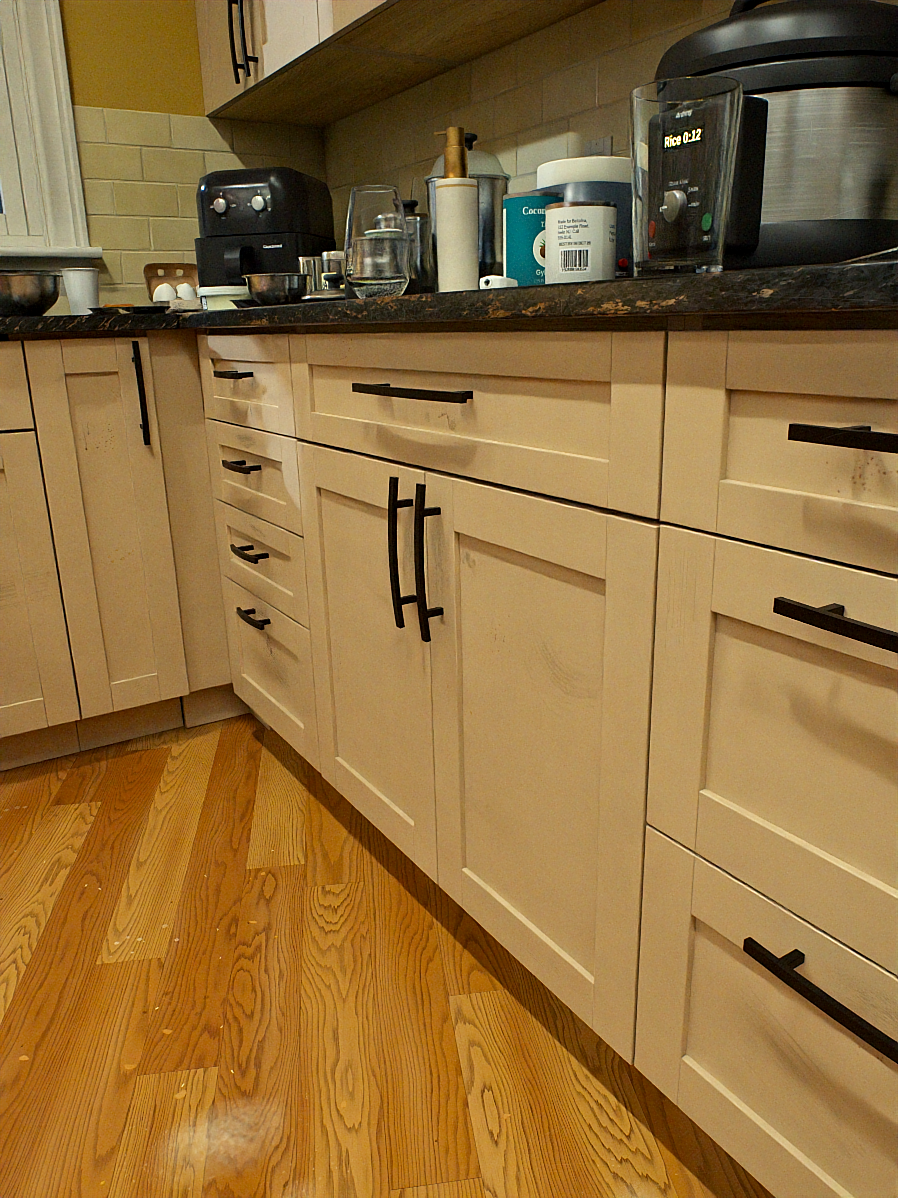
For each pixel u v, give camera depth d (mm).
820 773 697
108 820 1700
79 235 2177
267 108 2208
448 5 1520
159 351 1797
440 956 1314
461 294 933
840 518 634
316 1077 1105
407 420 1140
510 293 864
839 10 833
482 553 1048
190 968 1300
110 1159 999
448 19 1591
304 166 2438
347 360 1234
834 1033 731
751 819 757
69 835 1652
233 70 2000
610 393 820
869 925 674
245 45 1930
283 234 1993
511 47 1734
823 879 703
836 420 631
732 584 728
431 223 1438
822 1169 768
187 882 1504
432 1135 1022
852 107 854
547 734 1002
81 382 1722
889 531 604
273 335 1437
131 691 1912
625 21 1485
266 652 1770
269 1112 1057
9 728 1796
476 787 1159
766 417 681
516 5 1528
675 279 689
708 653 766
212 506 1931
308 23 1733
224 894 1470
